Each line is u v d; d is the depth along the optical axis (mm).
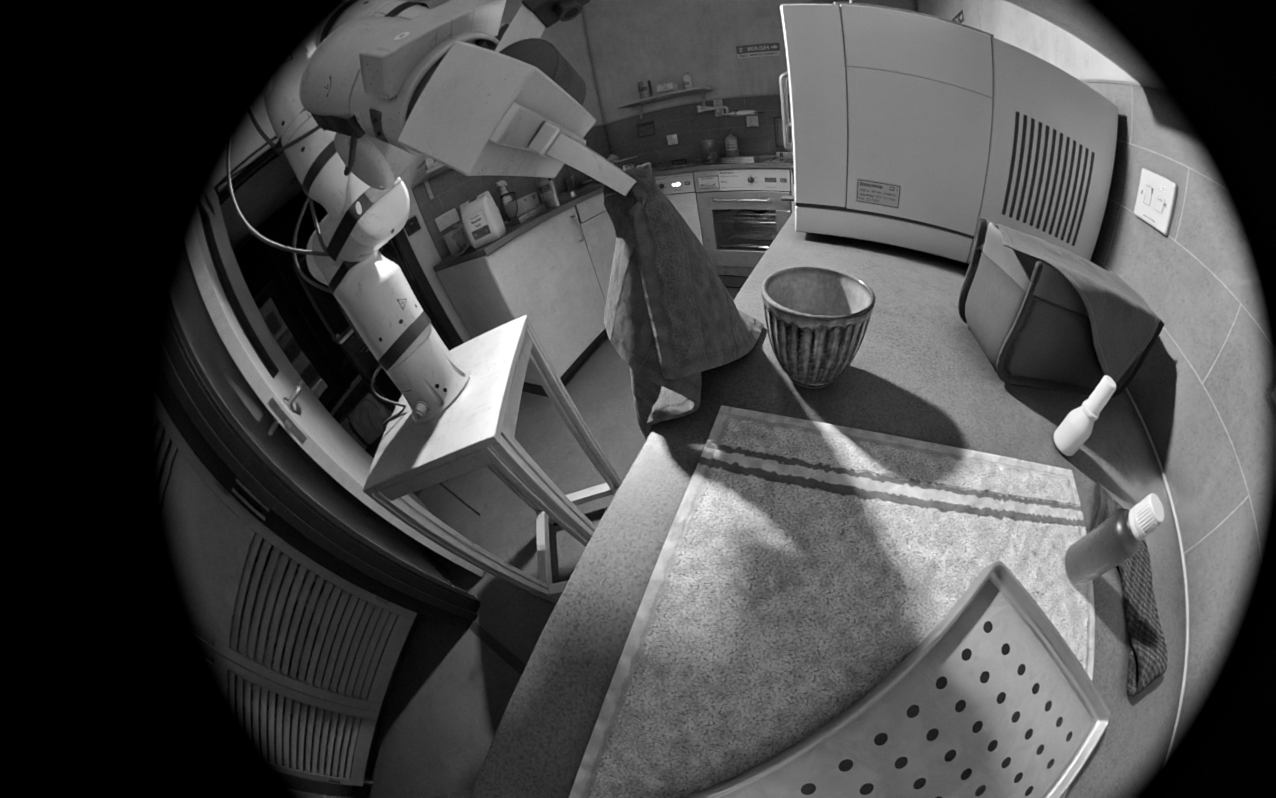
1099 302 132
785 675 132
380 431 1765
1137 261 138
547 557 990
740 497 203
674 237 185
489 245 1015
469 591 1013
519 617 953
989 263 217
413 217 948
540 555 982
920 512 178
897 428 227
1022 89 129
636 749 109
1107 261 210
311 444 393
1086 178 159
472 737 595
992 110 189
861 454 212
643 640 151
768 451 223
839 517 186
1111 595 93
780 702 123
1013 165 234
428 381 421
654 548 191
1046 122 144
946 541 162
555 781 92
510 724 114
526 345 607
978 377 251
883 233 427
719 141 1834
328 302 1512
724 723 118
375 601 656
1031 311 180
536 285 1345
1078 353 184
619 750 108
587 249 1589
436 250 1166
